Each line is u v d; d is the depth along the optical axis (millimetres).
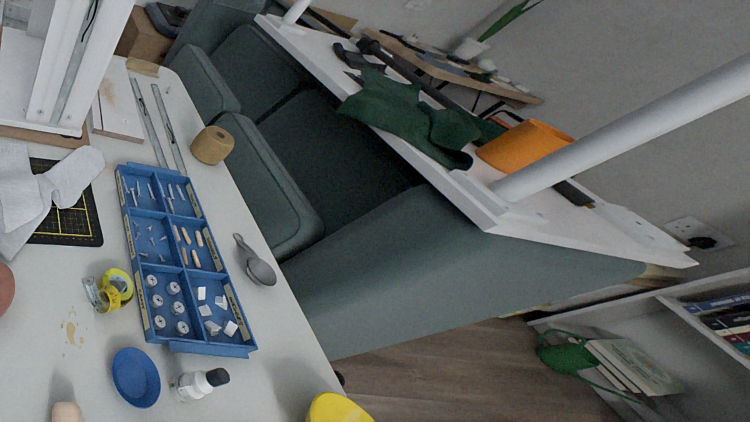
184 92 913
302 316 491
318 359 448
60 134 648
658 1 1621
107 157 641
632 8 1687
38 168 572
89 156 616
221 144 660
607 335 1585
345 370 1247
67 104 601
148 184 603
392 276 674
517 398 1339
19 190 486
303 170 1033
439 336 1468
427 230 625
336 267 770
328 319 822
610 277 623
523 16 2046
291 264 885
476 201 571
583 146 498
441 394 1272
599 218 641
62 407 322
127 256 492
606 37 1746
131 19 2002
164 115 800
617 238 599
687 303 1360
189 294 451
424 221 632
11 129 624
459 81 1824
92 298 431
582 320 1581
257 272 522
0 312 356
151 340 400
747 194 1357
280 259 946
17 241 455
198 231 546
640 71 1635
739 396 1298
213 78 1354
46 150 613
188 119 815
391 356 1337
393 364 1314
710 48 1481
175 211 576
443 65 1872
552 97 1883
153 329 401
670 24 1581
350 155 937
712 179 1428
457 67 1930
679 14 1564
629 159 1622
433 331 865
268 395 400
